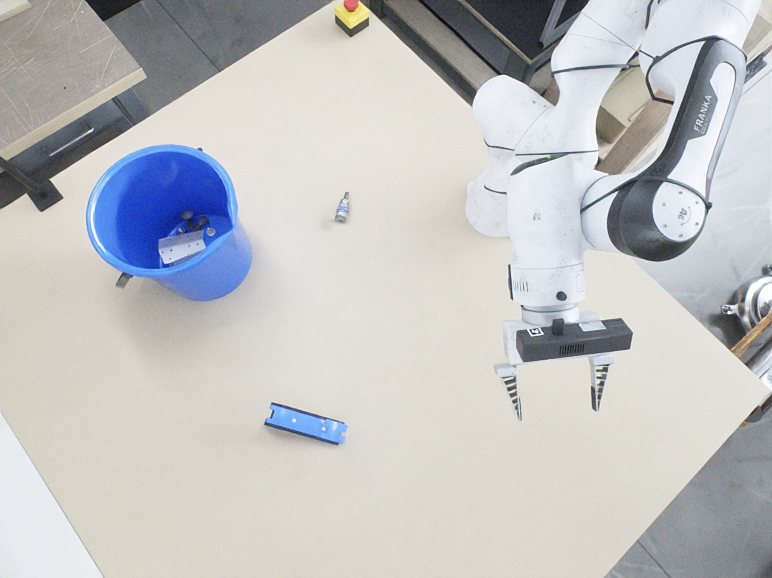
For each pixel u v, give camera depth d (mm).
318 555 1020
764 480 1920
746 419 1677
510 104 910
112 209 1009
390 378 1133
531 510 1057
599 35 810
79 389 1108
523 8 1930
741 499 1896
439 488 1065
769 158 2360
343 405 1112
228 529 1030
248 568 1010
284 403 1110
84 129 1425
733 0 591
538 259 610
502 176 1036
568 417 1117
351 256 1221
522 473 1079
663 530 1856
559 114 875
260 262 1210
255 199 1261
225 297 1181
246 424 1094
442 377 1137
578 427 1111
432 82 1384
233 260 1077
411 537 1035
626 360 1160
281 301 1181
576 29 836
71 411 1093
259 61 1390
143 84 2393
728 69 559
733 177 2324
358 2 1364
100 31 1375
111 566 1005
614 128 2033
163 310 1167
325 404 1112
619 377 1148
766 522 1874
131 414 1094
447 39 2368
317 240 1231
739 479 1918
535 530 1045
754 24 1236
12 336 1140
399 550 1027
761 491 1907
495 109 922
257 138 1315
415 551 1027
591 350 578
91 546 1015
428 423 1105
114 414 1094
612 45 812
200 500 1046
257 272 1202
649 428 1115
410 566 1019
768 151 2372
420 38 2398
